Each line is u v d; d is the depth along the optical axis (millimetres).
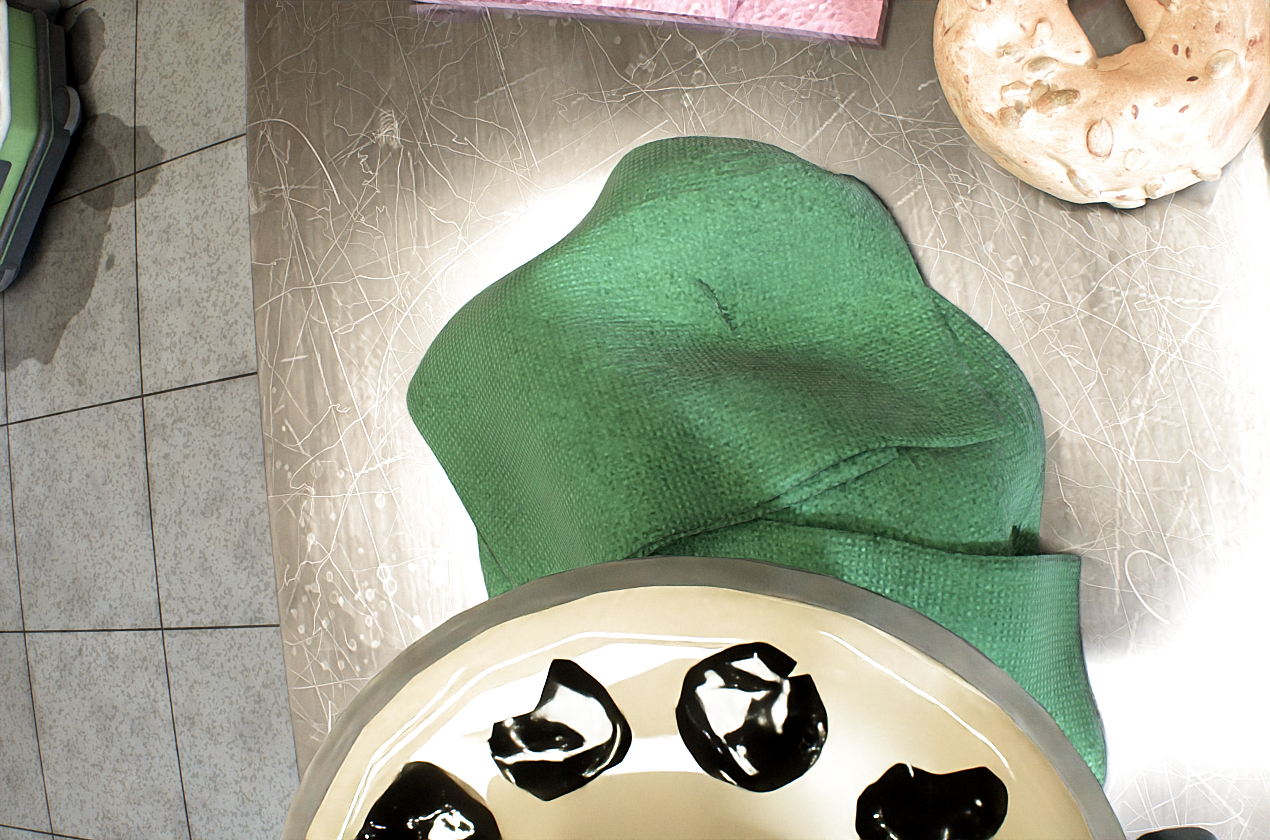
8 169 1466
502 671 115
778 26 324
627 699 112
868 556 274
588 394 290
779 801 108
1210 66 254
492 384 313
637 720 112
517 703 114
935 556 266
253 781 1411
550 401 295
